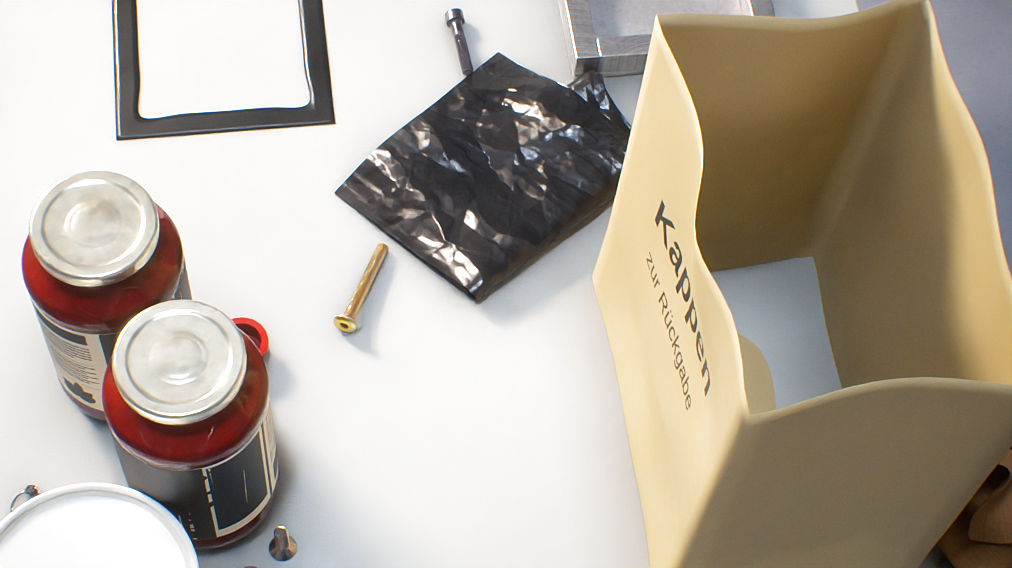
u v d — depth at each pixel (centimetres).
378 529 96.7
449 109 110.4
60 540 87.6
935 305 86.4
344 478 98.1
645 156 88.7
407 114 110.9
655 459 95.3
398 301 104.0
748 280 106.2
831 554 91.7
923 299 88.0
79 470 97.3
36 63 111.1
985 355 80.8
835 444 78.9
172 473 84.8
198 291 103.5
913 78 86.9
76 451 97.9
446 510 97.5
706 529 83.7
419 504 97.5
